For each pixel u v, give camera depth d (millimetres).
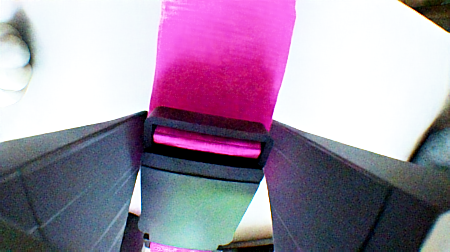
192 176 61
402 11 65
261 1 57
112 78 93
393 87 80
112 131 54
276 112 93
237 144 59
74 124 105
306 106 90
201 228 72
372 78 81
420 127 87
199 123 58
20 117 110
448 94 74
